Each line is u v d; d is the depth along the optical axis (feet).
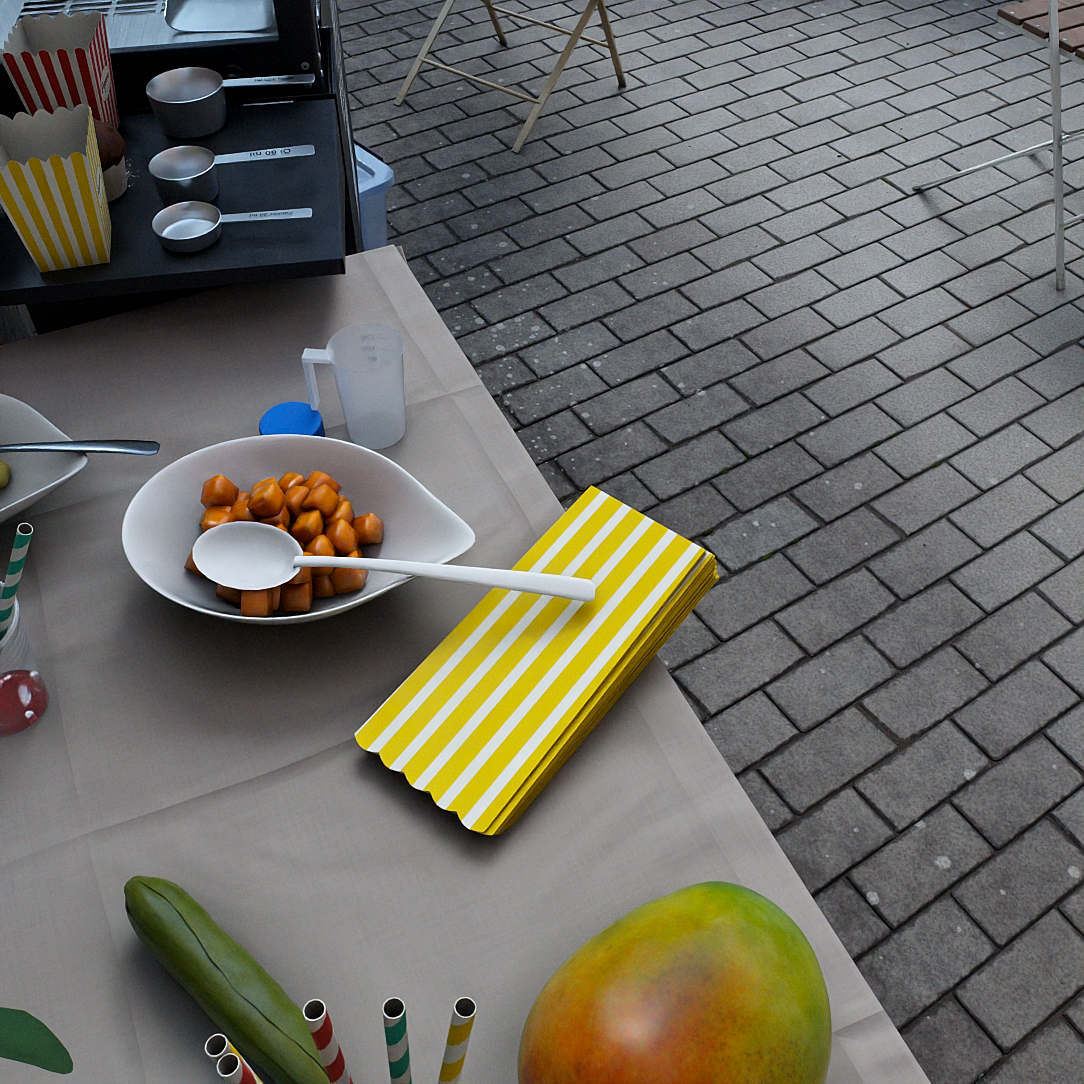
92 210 2.706
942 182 8.248
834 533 5.825
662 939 1.575
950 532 5.844
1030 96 9.252
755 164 8.348
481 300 7.128
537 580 2.234
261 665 2.297
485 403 2.854
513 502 2.621
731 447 6.248
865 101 9.090
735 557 5.702
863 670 5.239
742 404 6.496
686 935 1.574
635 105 8.952
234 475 2.515
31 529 1.746
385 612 2.396
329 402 2.848
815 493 6.018
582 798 2.106
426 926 1.932
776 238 7.695
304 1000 1.841
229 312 3.096
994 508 5.968
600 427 6.342
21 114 2.703
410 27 9.880
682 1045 1.446
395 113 8.788
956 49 9.829
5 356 2.957
